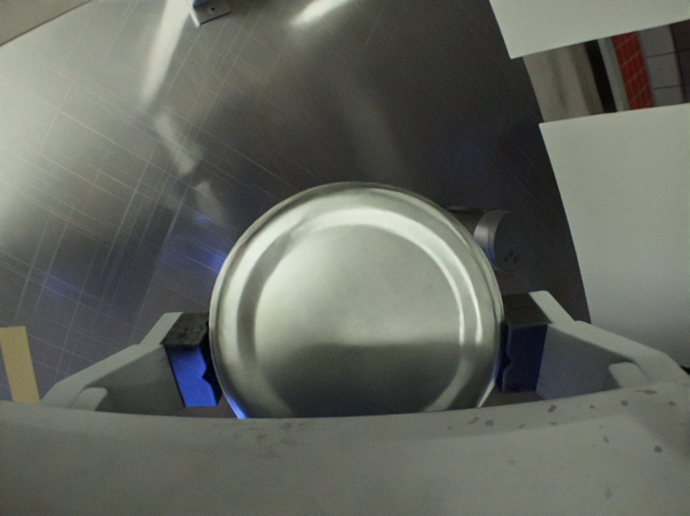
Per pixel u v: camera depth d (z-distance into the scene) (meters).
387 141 0.330
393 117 0.331
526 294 0.092
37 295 0.216
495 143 0.396
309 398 0.079
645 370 0.060
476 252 0.082
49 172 0.213
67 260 0.224
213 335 0.080
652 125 0.078
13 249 0.206
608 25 0.072
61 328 0.225
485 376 0.078
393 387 0.079
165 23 0.235
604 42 1.736
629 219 0.096
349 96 0.308
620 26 0.071
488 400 0.438
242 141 0.271
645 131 0.080
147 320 0.253
